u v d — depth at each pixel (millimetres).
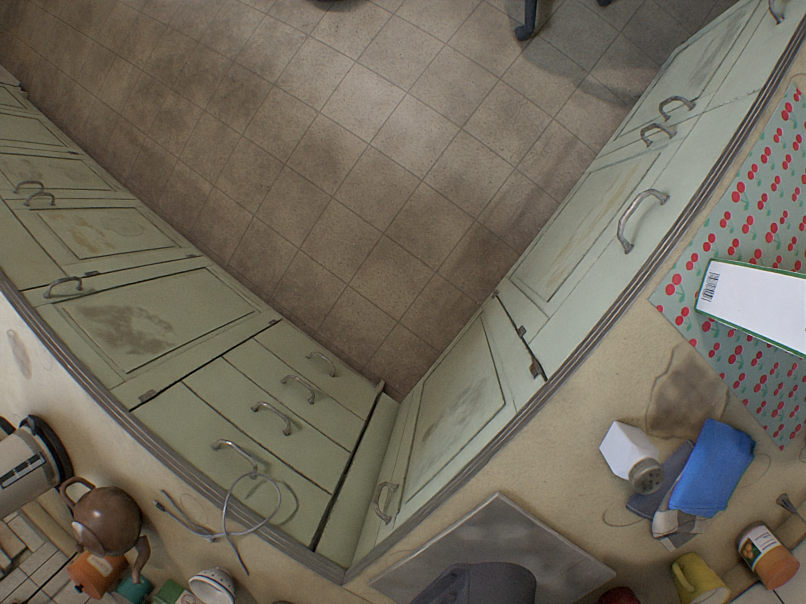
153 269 979
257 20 1126
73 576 547
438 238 1275
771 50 345
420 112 1171
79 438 566
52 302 615
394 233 1288
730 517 447
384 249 1306
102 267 818
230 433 719
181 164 1304
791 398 385
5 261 573
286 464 758
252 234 1346
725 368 390
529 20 966
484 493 474
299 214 1307
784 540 415
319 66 1159
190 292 1028
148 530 604
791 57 280
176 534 590
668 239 386
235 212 1331
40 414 573
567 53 1052
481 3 1039
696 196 371
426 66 1125
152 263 999
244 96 1212
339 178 1259
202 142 1273
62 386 537
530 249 1073
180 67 1198
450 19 1068
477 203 1230
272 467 720
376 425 1109
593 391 421
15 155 851
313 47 1141
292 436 838
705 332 383
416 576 519
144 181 1340
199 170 1304
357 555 635
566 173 1166
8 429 526
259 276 1385
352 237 1308
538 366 522
